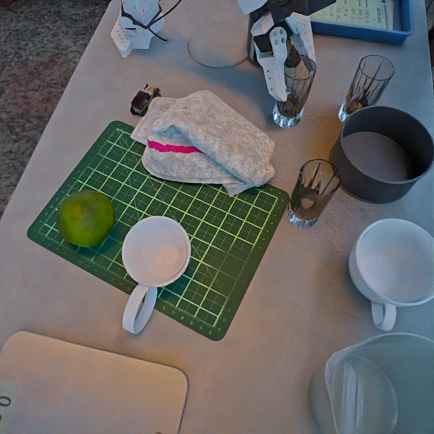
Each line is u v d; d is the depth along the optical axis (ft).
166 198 1.604
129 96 1.873
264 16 1.400
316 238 1.516
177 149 1.569
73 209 1.323
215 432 1.228
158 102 1.760
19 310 1.421
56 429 1.191
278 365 1.313
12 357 1.291
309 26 1.452
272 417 1.243
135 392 1.234
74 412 1.212
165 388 1.238
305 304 1.403
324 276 1.448
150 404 1.218
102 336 1.372
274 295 1.421
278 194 1.598
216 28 2.076
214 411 1.256
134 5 1.674
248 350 1.338
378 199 1.540
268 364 1.316
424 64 1.922
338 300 1.406
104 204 1.379
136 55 2.000
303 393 1.272
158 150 1.547
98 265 1.482
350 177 1.511
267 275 1.456
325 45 1.996
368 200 1.565
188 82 1.903
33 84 5.725
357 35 1.980
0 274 1.486
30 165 1.710
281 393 1.274
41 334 1.380
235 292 1.421
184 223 1.551
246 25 2.081
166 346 1.352
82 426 1.193
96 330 1.382
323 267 1.463
